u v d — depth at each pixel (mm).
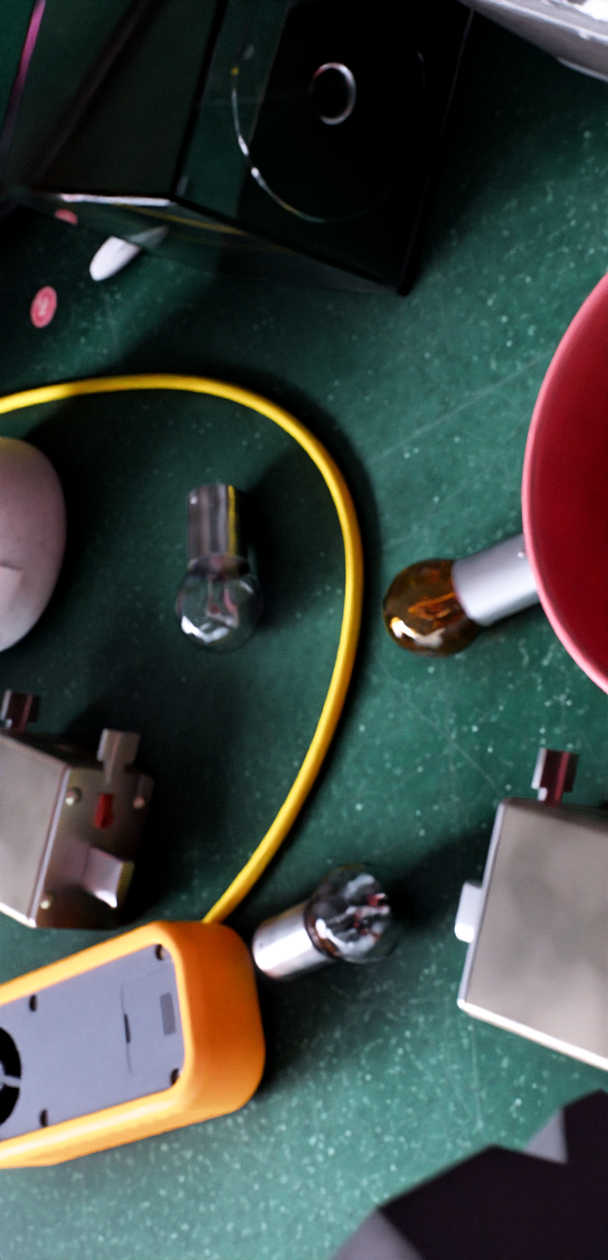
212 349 495
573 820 343
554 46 386
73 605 524
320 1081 421
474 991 353
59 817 465
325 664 442
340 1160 413
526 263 414
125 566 509
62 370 548
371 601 434
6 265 581
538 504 273
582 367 275
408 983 406
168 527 497
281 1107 429
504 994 348
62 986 463
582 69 403
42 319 560
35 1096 464
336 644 440
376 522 437
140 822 483
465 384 422
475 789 400
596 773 377
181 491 495
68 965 460
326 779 436
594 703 380
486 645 405
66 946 501
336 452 451
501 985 349
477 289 424
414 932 407
